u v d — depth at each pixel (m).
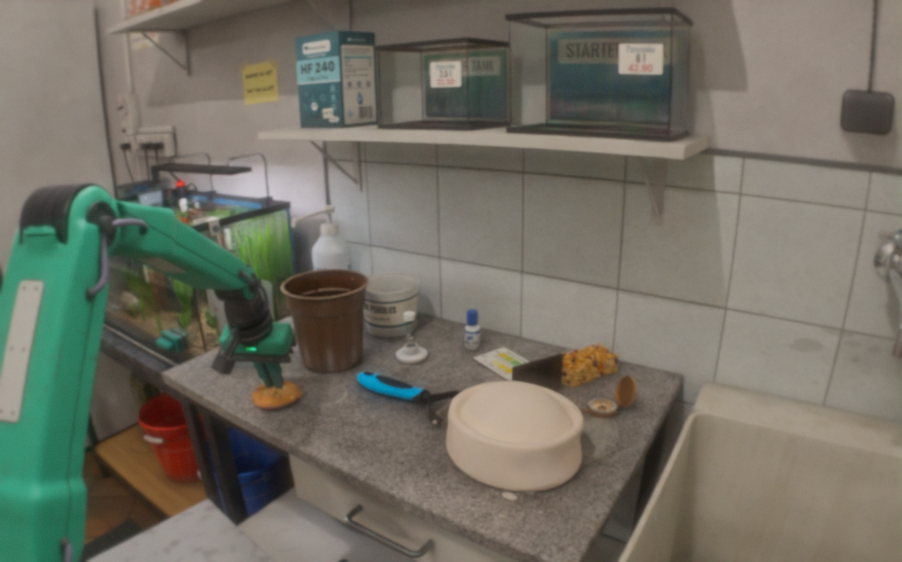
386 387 0.933
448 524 0.670
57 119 1.792
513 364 1.047
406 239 1.274
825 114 0.752
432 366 1.054
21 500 0.351
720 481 0.871
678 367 0.996
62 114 1.804
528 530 0.642
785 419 0.825
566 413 0.751
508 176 1.087
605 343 1.069
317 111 1.105
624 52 0.726
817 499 0.781
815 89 0.750
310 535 1.196
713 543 0.898
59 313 0.399
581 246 1.042
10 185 1.689
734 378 0.940
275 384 0.917
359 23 1.188
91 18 1.813
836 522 0.768
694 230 0.915
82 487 0.405
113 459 1.851
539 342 1.141
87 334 0.429
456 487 0.723
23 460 0.365
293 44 1.315
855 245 0.770
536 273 1.112
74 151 1.872
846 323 0.806
